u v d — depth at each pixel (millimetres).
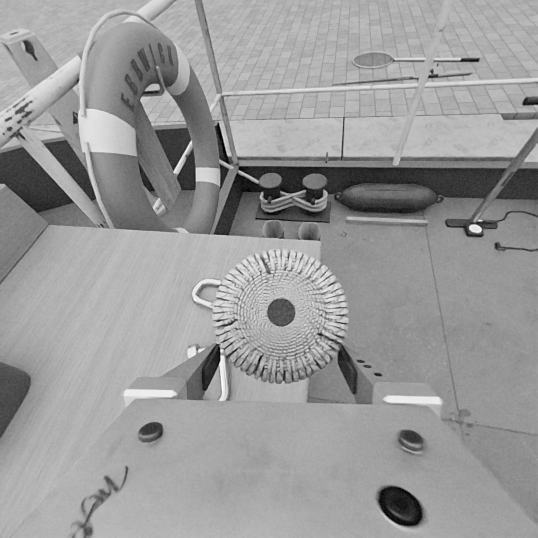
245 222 1619
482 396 992
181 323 350
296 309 131
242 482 56
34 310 388
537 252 1290
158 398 93
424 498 53
